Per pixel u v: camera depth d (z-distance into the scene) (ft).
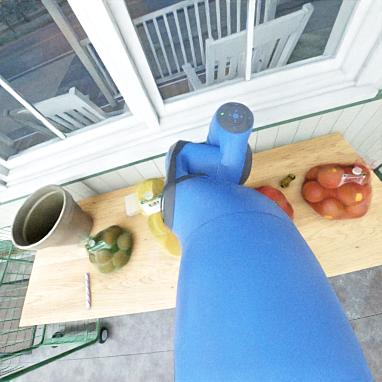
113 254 2.119
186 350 0.248
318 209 1.831
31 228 2.141
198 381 0.207
